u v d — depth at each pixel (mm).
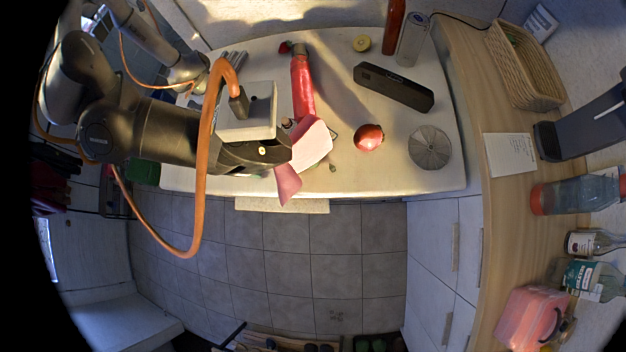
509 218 332
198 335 909
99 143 68
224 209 1226
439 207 658
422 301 706
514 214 333
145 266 1057
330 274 1118
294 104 409
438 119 444
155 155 126
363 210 1216
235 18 500
